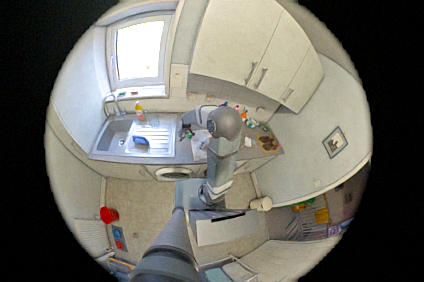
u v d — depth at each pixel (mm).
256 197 1493
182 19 264
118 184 978
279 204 994
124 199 892
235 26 216
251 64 408
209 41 290
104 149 575
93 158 393
